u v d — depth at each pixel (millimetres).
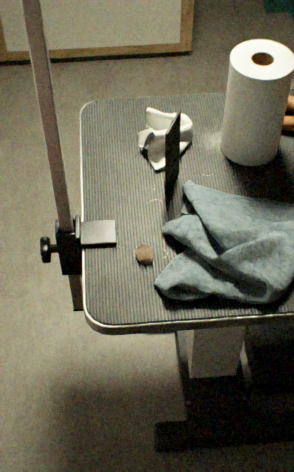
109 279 1238
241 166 1421
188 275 1196
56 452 1883
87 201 1360
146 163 1428
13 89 2890
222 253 1243
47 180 2548
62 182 1166
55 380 2023
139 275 1243
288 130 1475
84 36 2886
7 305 2193
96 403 1976
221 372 1923
